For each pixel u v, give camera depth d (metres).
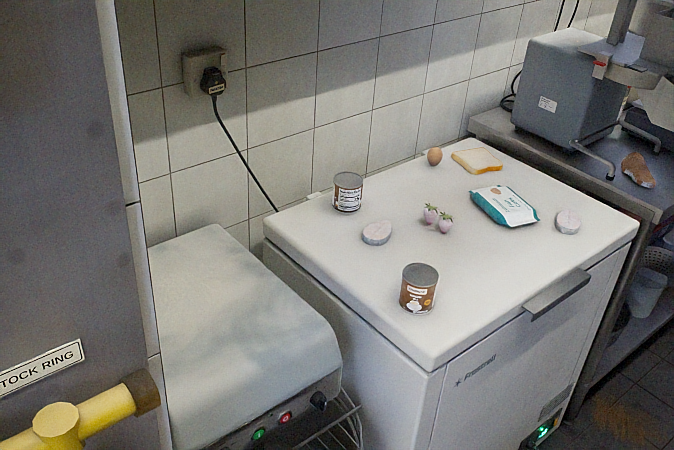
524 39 2.064
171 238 1.509
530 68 1.860
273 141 1.574
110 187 0.566
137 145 1.334
